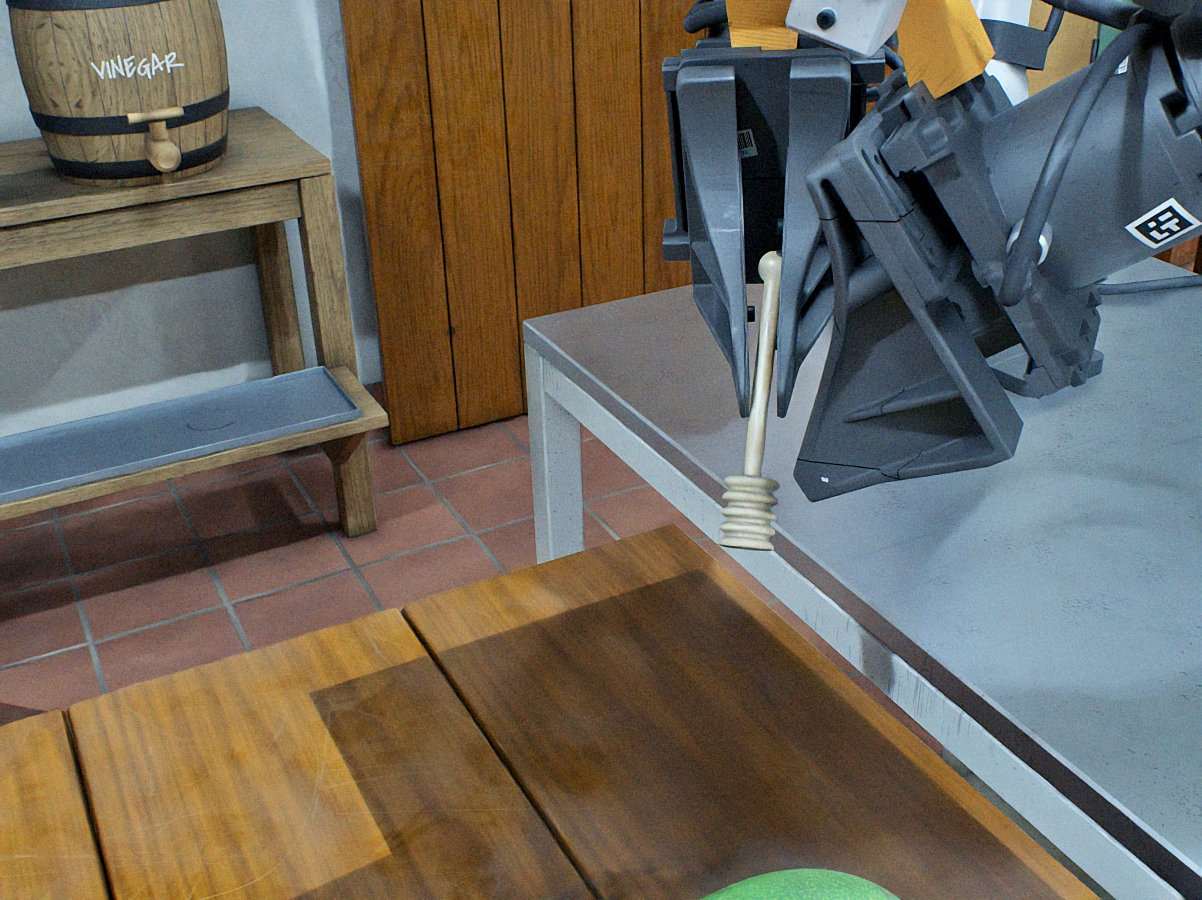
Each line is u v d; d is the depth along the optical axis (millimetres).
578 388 818
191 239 2199
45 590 1993
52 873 427
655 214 2423
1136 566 588
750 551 661
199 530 2141
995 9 713
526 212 2300
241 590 1979
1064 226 355
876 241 351
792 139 458
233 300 2277
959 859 422
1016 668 525
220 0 2066
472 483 2256
